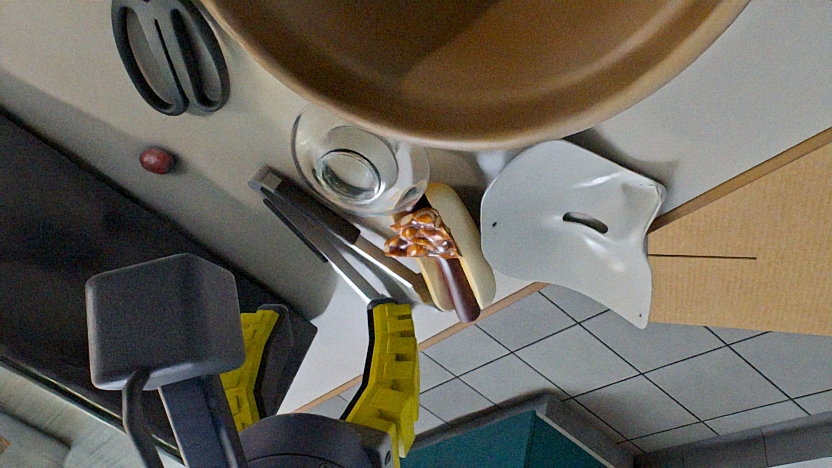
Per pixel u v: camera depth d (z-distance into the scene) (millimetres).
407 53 375
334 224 583
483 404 2483
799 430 2030
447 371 2396
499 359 2256
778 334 1814
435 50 375
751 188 1400
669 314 1727
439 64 372
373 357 246
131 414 118
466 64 369
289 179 587
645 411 2227
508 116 345
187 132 581
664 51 291
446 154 517
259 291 685
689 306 1687
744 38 395
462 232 520
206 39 486
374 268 641
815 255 1475
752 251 1513
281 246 658
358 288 631
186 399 140
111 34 528
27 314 541
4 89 608
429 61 373
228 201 632
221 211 645
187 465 147
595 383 2197
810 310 1588
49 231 583
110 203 629
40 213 585
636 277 520
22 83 596
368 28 375
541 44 354
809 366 1866
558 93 339
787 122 424
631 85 299
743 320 1669
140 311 127
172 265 129
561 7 354
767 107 421
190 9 474
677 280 1637
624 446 2410
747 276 1567
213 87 536
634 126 455
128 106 579
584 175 491
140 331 126
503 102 355
